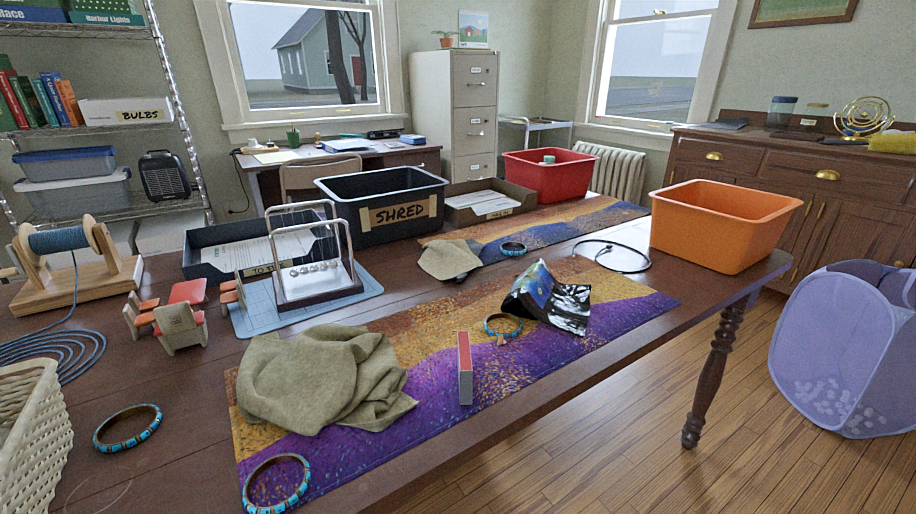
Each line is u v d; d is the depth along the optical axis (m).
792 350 1.500
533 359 0.668
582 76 3.278
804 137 1.832
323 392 0.546
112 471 0.484
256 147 2.340
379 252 1.059
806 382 1.454
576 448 1.361
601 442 1.383
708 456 1.332
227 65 2.306
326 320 0.774
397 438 0.526
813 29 2.034
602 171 3.050
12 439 0.391
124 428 0.542
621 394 1.586
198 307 0.749
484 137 2.746
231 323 0.765
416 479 0.476
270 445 0.516
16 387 0.495
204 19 2.178
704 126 2.268
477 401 0.583
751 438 1.397
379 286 0.888
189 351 0.689
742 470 1.286
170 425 0.546
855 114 1.976
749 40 2.274
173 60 2.183
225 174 2.516
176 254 1.050
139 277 0.906
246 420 0.547
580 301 0.823
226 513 0.438
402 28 2.791
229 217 2.613
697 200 1.181
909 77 1.800
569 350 0.689
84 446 0.516
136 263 0.928
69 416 0.561
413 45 2.876
